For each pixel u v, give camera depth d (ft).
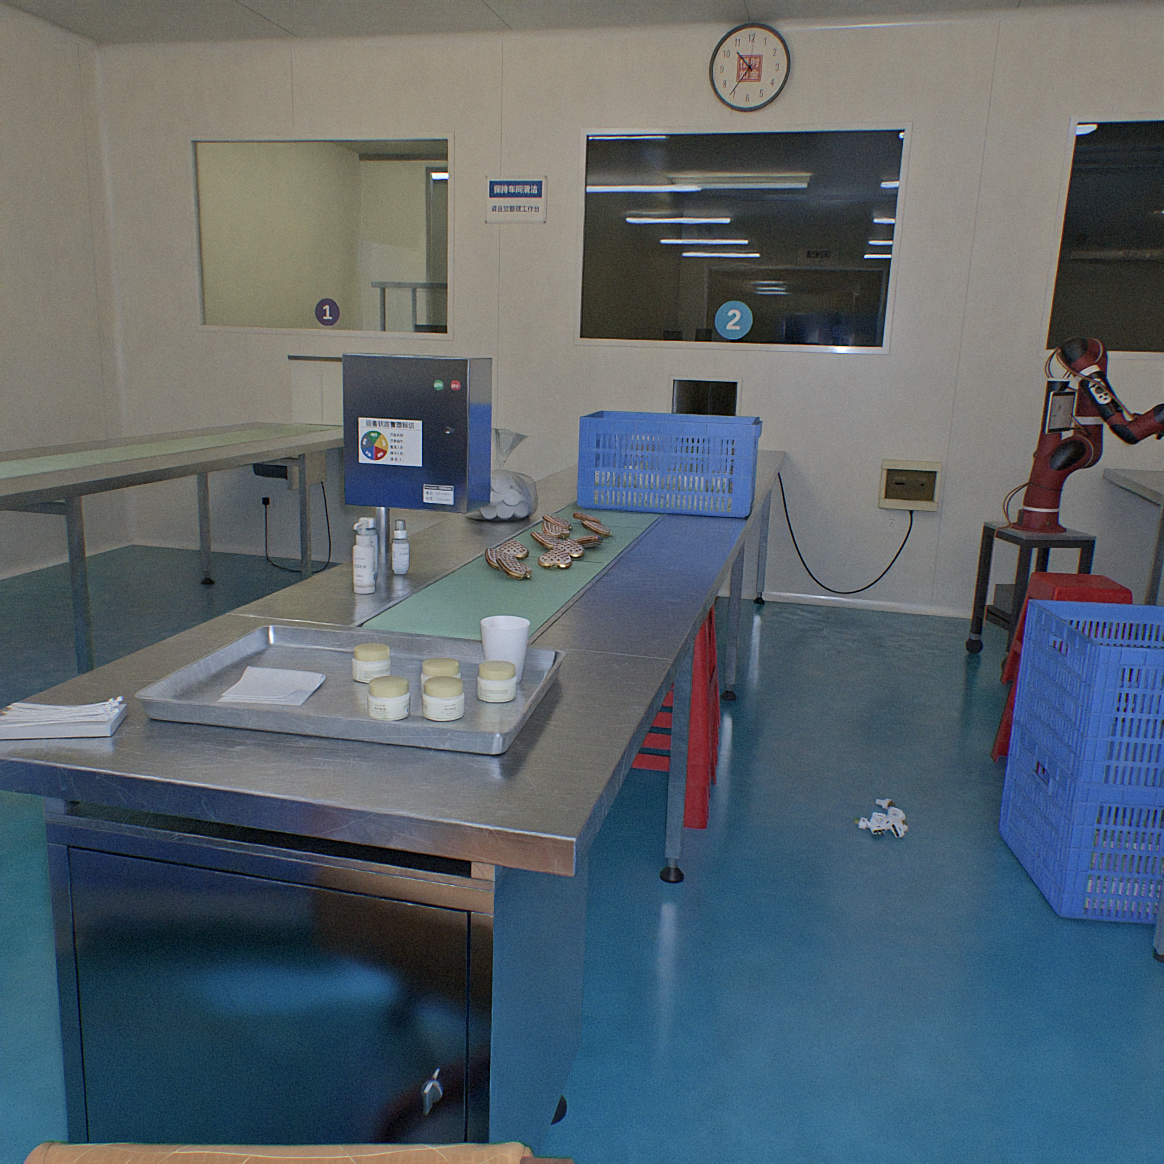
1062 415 13.766
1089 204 28.497
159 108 18.642
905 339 16.400
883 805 9.744
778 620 16.383
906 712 12.386
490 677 4.751
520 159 17.280
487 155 17.398
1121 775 7.674
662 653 5.673
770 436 17.210
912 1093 6.042
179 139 18.671
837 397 16.826
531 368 17.960
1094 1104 6.021
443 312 33.358
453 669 4.790
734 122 16.361
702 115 16.454
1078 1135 5.779
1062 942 7.650
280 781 3.898
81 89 18.397
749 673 13.661
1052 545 13.629
